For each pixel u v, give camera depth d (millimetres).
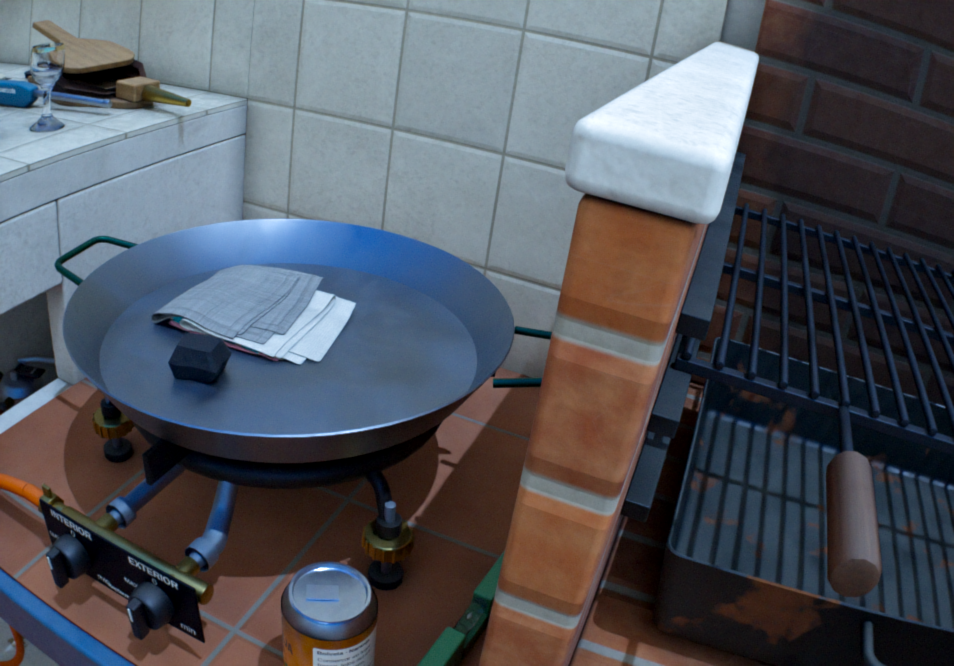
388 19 893
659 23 789
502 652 346
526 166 908
